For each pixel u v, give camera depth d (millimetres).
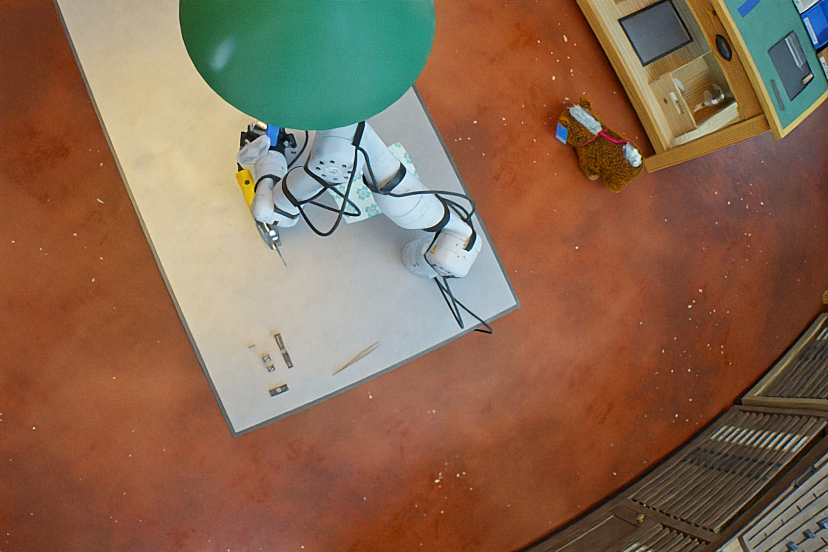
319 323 1584
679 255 2475
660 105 2434
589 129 2412
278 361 1564
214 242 1632
